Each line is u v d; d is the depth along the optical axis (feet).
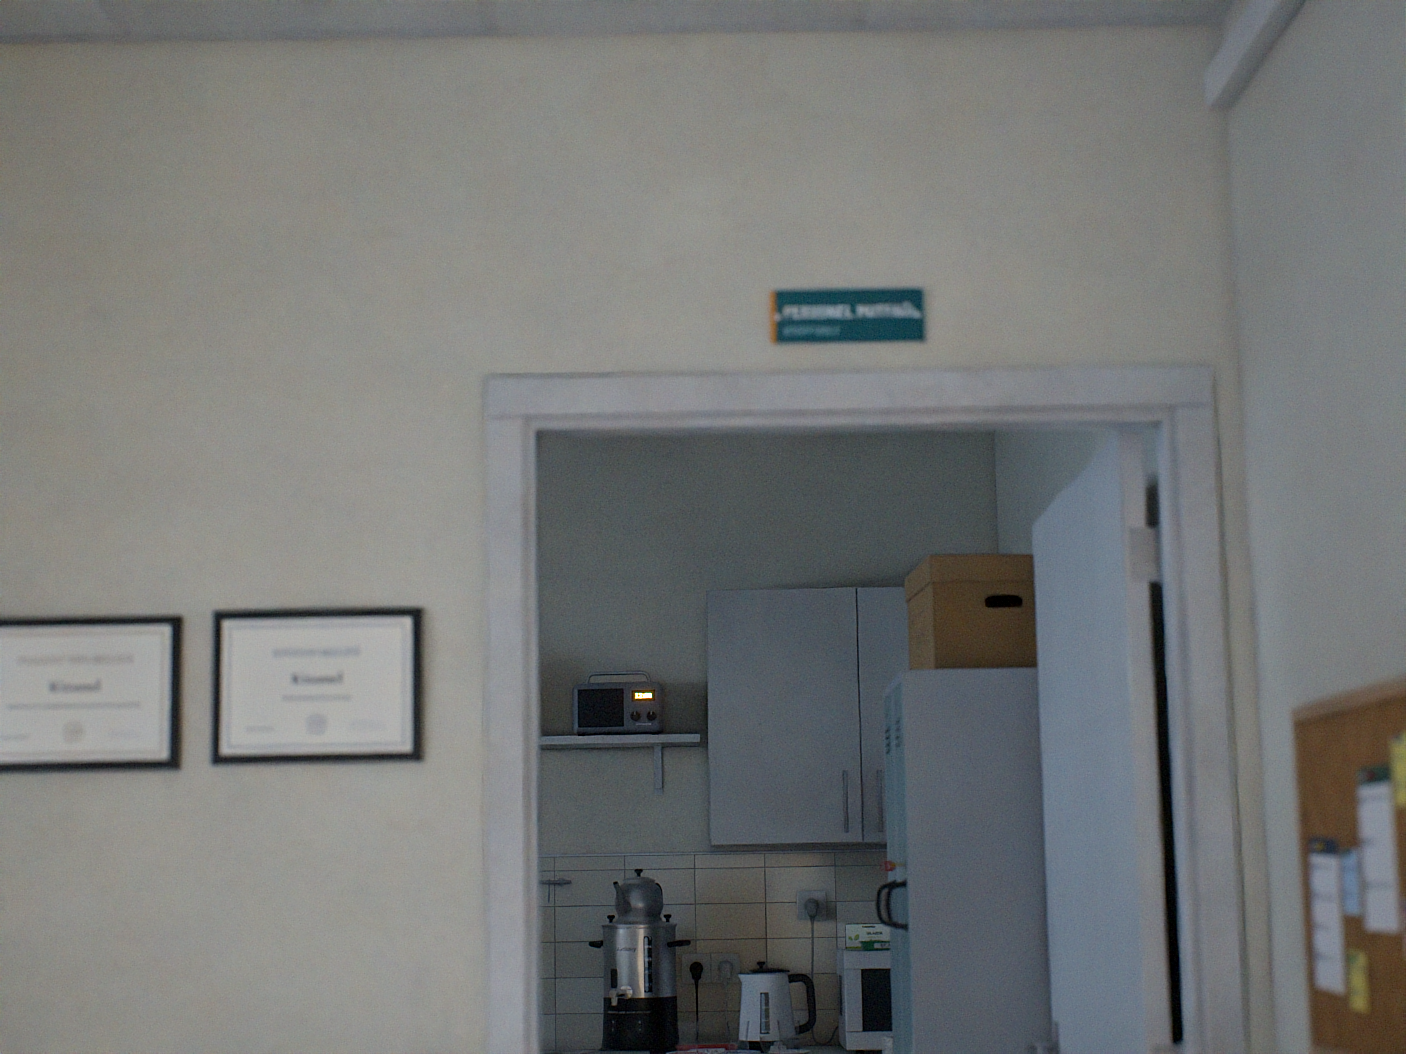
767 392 12.348
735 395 12.345
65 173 12.571
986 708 16.072
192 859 12.013
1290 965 11.538
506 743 12.064
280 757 12.035
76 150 12.591
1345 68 10.312
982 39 12.689
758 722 21.078
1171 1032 14.505
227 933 11.956
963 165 12.581
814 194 12.555
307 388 12.391
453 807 12.055
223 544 12.263
